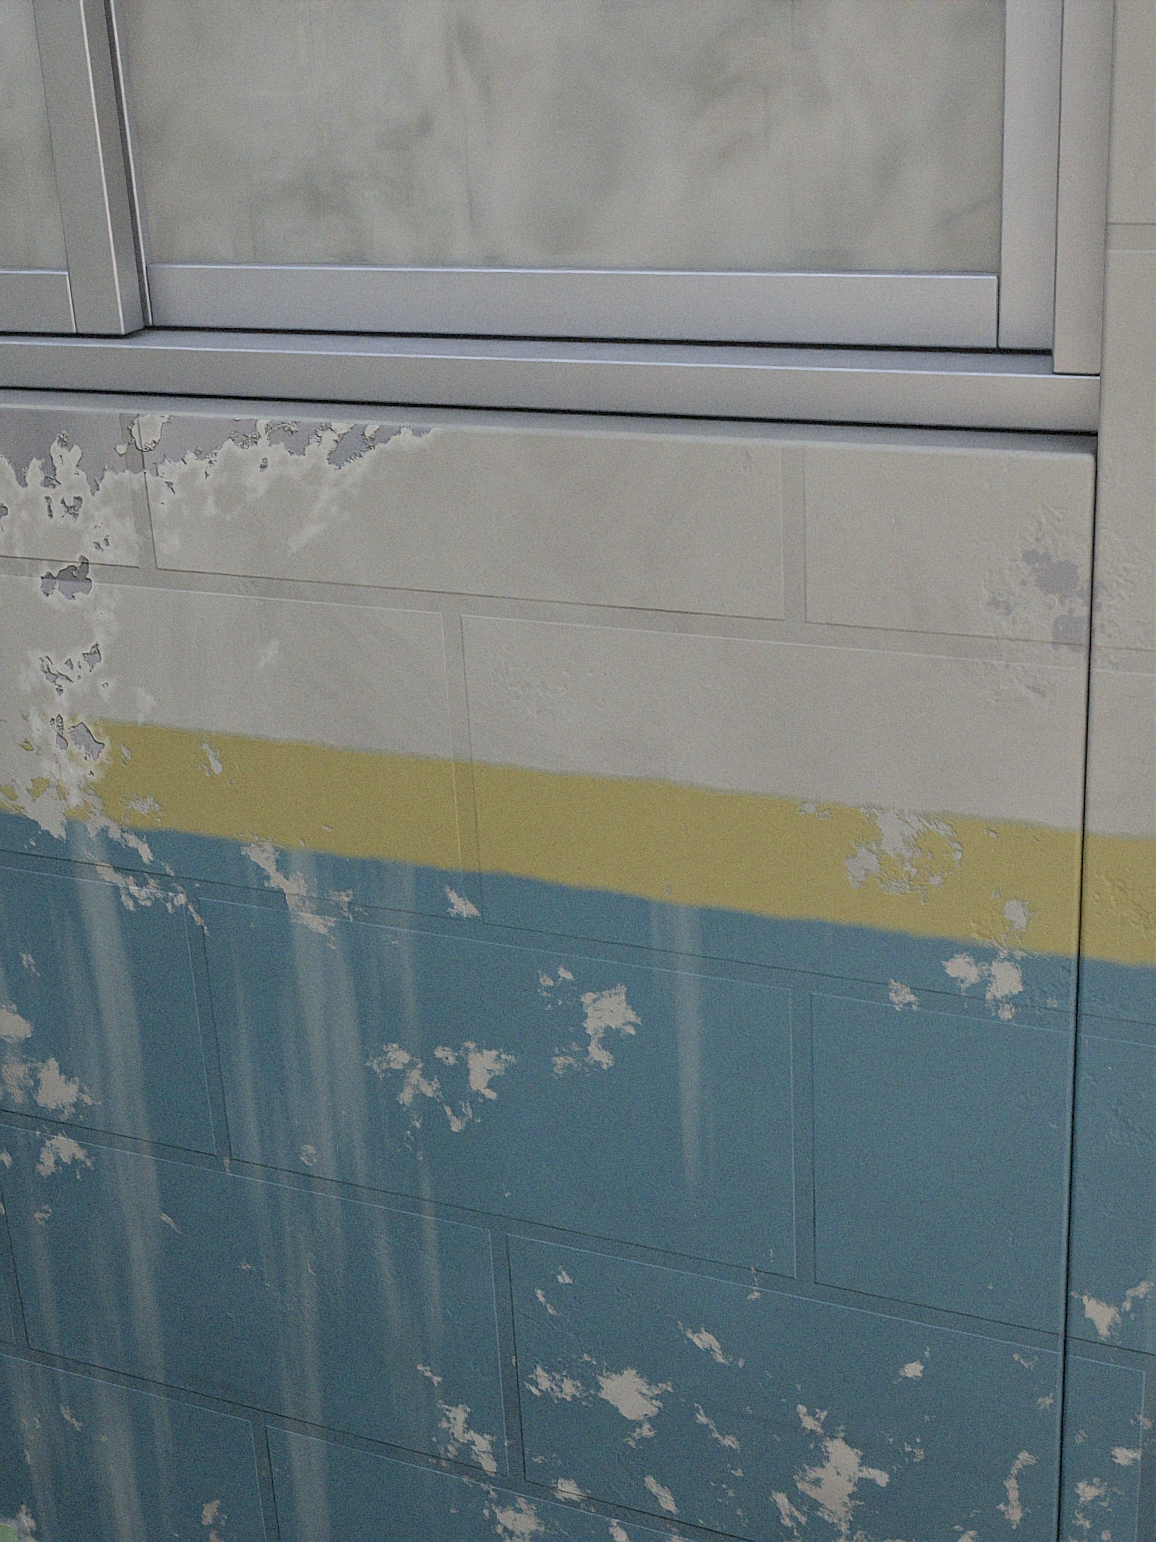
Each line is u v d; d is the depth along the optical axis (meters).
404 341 1.222
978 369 1.061
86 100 1.228
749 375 1.105
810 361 1.103
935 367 1.071
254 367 1.229
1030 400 1.049
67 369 1.284
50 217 3.993
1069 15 0.980
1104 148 0.994
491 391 1.171
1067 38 0.984
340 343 1.227
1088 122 0.993
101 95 1.232
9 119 3.862
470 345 1.199
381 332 1.254
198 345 1.246
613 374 1.137
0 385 1.310
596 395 1.145
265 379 1.228
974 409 1.062
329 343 1.229
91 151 1.239
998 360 1.080
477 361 1.168
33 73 3.908
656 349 1.157
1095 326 1.024
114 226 1.255
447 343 1.209
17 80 3.870
